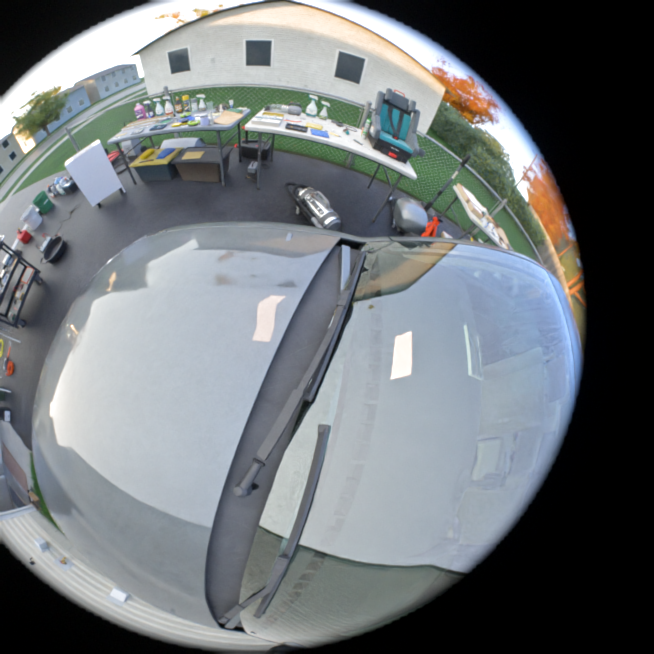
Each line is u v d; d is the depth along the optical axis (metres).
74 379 0.499
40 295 1.563
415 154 0.979
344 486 0.341
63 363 0.549
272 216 1.780
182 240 0.760
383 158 1.126
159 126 1.274
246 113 1.352
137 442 0.386
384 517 0.248
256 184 1.939
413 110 0.706
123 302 0.607
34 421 0.489
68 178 2.278
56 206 2.085
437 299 0.457
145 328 0.536
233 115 1.283
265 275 0.576
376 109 0.887
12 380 1.240
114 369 0.487
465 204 1.084
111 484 0.336
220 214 1.790
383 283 0.521
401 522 0.222
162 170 1.837
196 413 0.409
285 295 0.524
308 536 0.273
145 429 0.400
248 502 0.336
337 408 0.441
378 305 0.515
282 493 0.306
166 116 1.389
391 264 0.544
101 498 0.315
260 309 0.514
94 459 0.370
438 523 0.169
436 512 0.194
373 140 1.133
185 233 0.797
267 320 0.499
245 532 0.298
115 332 0.551
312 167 2.088
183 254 0.693
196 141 2.059
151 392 0.442
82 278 1.605
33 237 1.900
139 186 2.005
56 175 2.586
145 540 0.260
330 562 0.213
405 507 0.242
